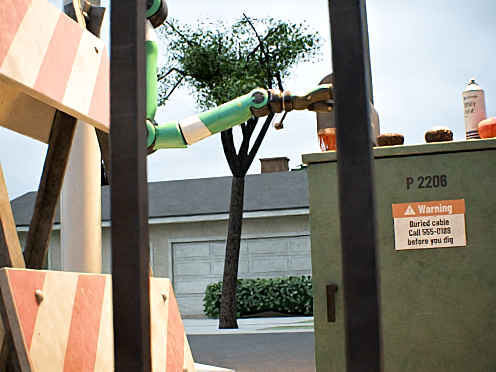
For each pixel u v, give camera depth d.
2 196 1.031
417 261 2.275
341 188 0.397
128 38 0.439
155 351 1.330
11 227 1.027
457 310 2.227
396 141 2.366
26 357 0.926
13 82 1.146
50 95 1.258
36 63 1.243
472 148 2.261
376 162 2.342
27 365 0.924
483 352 2.192
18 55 1.185
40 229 1.591
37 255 1.586
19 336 0.931
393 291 2.283
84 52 1.484
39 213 1.592
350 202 0.395
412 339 2.252
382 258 2.304
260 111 2.497
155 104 2.539
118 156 0.432
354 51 0.403
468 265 2.233
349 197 0.395
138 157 0.431
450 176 2.278
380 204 2.324
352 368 0.384
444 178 2.282
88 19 1.617
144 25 0.451
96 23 1.620
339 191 0.398
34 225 1.581
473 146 2.259
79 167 2.389
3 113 1.404
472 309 2.215
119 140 0.433
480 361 2.191
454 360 2.211
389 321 2.276
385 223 2.313
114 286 0.424
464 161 2.271
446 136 2.329
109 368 1.133
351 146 0.398
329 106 2.522
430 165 2.297
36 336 0.961
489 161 2.251
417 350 2.244
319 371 2.314
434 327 2.239
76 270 2.347
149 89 2.525
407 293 2.272
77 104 1.362
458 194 2.265
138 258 0.423
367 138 0.397
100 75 1.531
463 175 2.268
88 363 1.074
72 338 1.054
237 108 2.488
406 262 2.283
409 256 2.283
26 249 1.568
